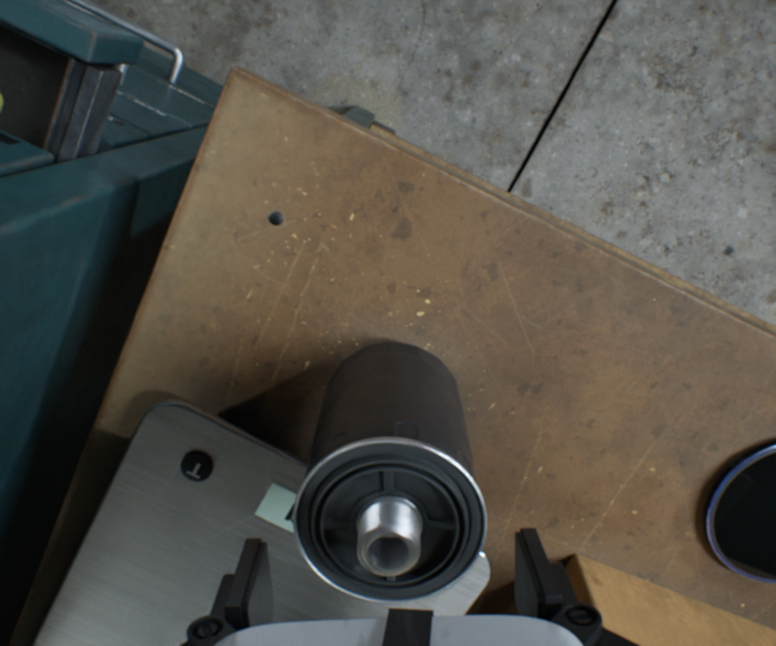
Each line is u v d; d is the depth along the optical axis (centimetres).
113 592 41.7
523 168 119.4
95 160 41.5
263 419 40.5
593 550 42.7
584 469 40.8
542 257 36.6
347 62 114.4
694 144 116.6
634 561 42.8
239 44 114.1
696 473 40.6
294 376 39.5
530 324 37.9
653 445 40.1
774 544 41.1
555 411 39.6
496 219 36.1
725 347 37.9
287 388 39.8
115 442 41.4
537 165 118.7
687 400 39.1
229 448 38.1
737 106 114.3
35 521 57.7
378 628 18.2
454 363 38.9
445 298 37.6
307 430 40.7
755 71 112.5
